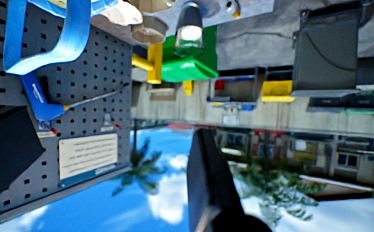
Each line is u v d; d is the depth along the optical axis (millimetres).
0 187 62
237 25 1873
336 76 1384
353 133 3032
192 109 4940
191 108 4957
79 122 474
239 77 3706
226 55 2898
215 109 4554
